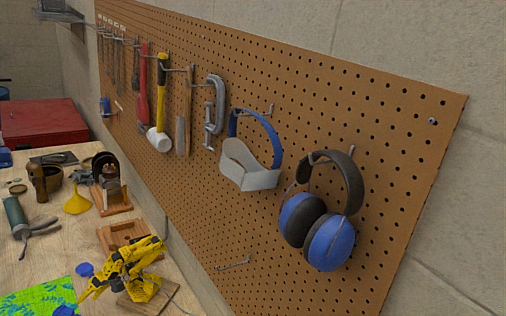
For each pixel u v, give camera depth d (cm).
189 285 126.9
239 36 70.8
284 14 62.1
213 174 90.7
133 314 112.3
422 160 42.2
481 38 37.1
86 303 113.7
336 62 50.9
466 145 40.0
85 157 203.2
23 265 124.6
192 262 120.7
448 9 39.3
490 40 36.4
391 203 46.8
